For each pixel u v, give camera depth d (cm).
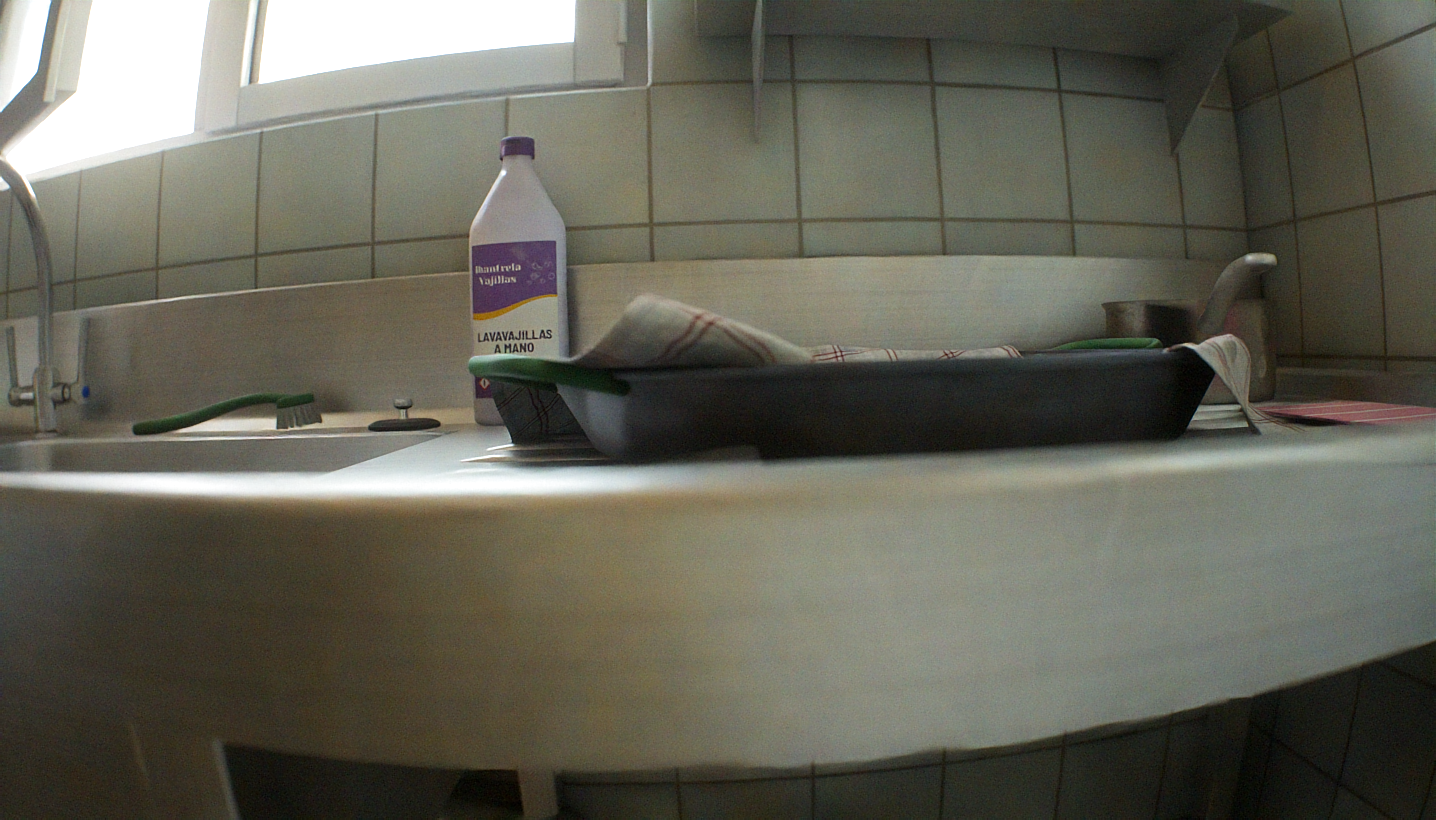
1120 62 91.3
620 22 96.5
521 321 80.1
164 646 20.5
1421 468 21.7
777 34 88.8
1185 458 21.7
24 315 87.5
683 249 90.5
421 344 87.3
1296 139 80.2
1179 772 95.4
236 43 95.2
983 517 21.2
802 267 88.3
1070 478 21.4
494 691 20.9
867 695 21.3
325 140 88.5
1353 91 68.2
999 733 21.5
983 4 78.7
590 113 89.5
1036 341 89.5
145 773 29.3
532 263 80.0
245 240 88.6
